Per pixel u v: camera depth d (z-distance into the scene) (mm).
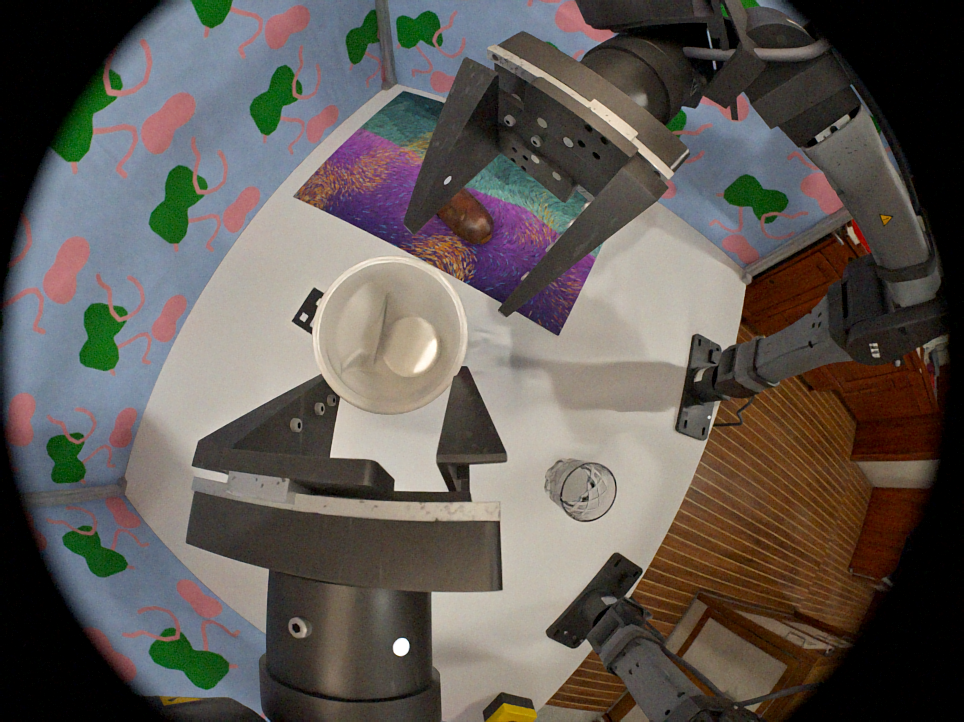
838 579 1231
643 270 551
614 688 1093
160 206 311
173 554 390
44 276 158
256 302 492
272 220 522
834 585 1220
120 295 307
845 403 1506
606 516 469
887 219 79
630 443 492
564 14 316
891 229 80
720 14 64
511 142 155
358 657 59
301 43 337
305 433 136
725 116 331
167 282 396
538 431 487
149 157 246
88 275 234
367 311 190
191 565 392
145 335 389
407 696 58
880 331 129
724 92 100
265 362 476
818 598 1200
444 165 145
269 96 370
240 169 422
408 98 597
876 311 135
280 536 72
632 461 487
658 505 476
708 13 70
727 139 364
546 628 427
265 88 351
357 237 524
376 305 194
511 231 542
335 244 520
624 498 475
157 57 154
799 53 53
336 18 346
